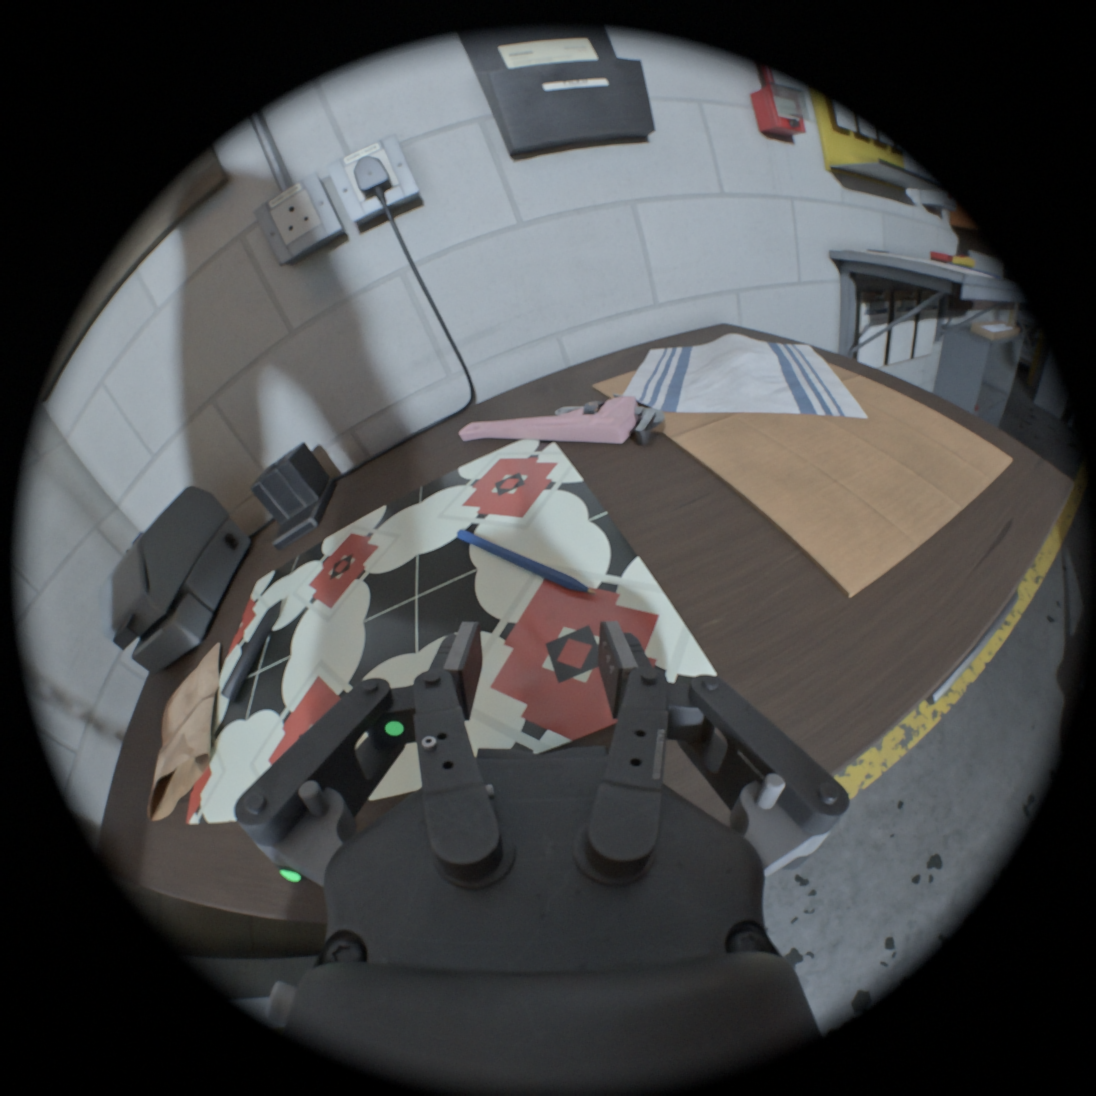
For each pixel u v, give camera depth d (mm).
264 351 398
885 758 544
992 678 492
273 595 358
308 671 248
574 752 77
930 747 499
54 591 235
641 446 319
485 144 292
